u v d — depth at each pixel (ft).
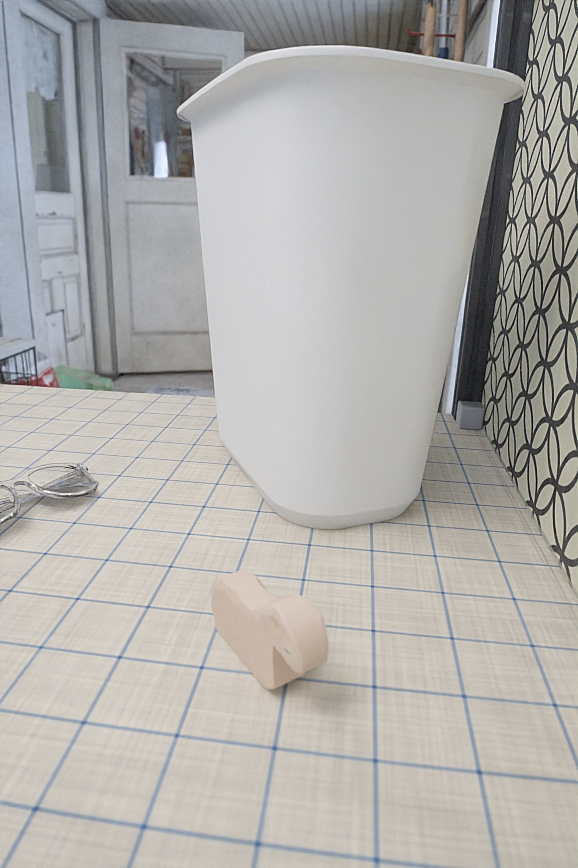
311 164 1.146
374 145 1.136
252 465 1.651
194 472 1.831
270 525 1.530
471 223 1.304
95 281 12.328
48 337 10.813
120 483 1.739
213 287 1.736
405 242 1.241
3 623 1.127
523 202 1.908
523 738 0.906
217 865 0.710
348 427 1.378
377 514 1.530
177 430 2.184
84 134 11.368
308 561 1.374
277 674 0.960
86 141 11.425
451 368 4.353
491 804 0.798
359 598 1.244
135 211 11.935
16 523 1.494
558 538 1.399
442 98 1.146
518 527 1.557
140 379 12.786
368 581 1.304
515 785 0.827
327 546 1.440
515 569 1.364
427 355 1.381
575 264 1.407
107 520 1.526
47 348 9.985
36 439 2.054
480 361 2.297
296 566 1.352
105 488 1.704
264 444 1.523
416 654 1.084
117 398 2.540
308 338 1.293
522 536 1.512
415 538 1.488
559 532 1.395
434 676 1.032
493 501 1.701
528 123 1.897
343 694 0.987
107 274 12.285
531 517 1.613
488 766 0.857
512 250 2.015
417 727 0.924
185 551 1.398
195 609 1.191
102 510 1.577
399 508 1.553
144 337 12.780
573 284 1.413
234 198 1.420
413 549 1.438
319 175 1.150
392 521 1.570
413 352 1.361
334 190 1.158
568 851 0.735
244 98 1.255
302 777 0.833
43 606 1.181
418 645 1.108
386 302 1.282
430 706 0.966
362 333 1.292
